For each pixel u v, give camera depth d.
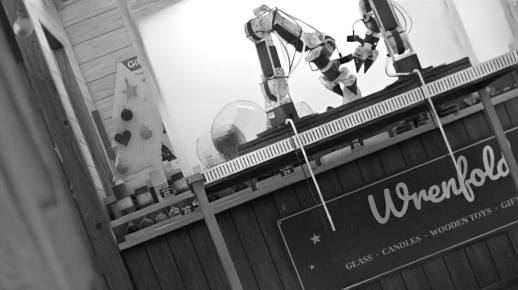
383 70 6.275
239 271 6.606
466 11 6.106
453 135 6.640
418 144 6.637
